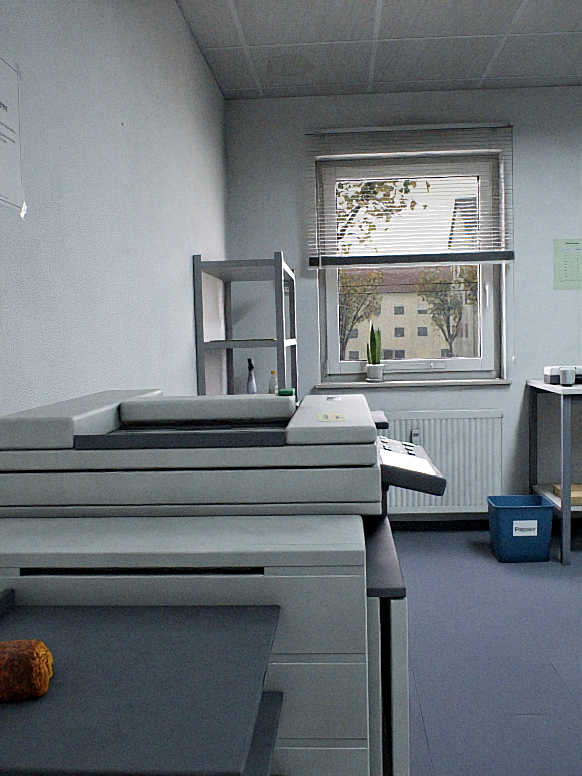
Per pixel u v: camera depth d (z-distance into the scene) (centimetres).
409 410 446.3
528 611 321.0
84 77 196.4
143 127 256.1
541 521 385.0
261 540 100.7
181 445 115.7
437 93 438.1
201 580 96.5
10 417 117.8
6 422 117.1
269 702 94.0
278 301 336.4
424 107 439.2
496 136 438.0
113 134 221.4
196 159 351.7
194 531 106.3
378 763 117.8
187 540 101.6
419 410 447.0
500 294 457.1
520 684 254.6
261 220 449.9
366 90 435.1
